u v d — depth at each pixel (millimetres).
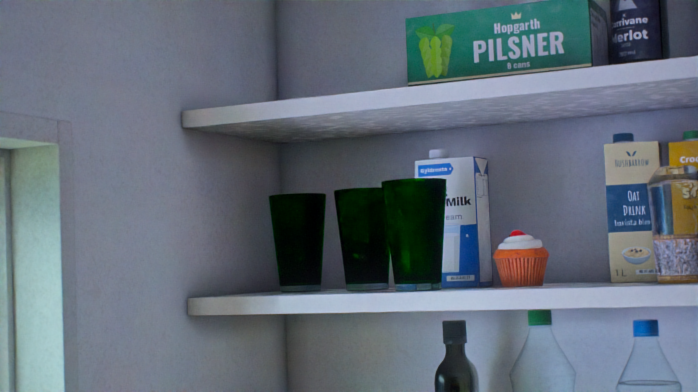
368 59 1884
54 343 1410
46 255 1420
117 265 1516
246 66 1860
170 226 1634
